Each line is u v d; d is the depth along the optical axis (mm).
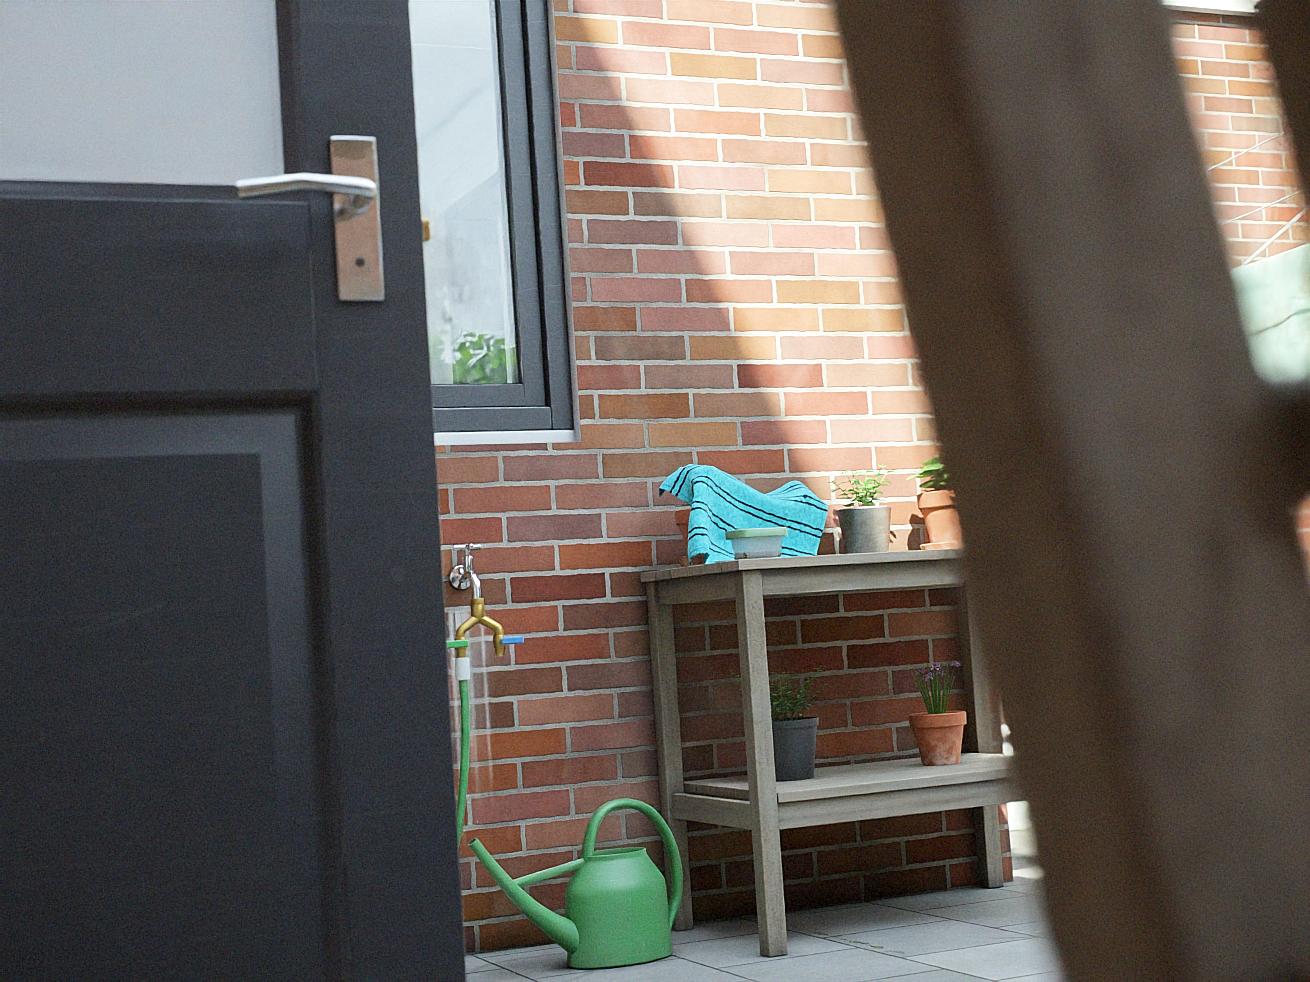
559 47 4097
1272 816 272
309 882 1684
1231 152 6598
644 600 4055
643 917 3606
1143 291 271
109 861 1619
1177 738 266
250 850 1662
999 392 268
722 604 4127
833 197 4333
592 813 3963
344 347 1730
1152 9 277
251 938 1656
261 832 1667
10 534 1614
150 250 1675
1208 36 6605
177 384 1673
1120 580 265
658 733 4009
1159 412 271
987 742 4298
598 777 3976
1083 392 265
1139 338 270
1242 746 271
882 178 282
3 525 1613
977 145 263
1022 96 265
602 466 4046
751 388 4204
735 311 4206
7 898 1587
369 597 1717
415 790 1716
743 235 4232
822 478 4253
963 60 263
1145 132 274
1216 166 280
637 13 4179
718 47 4251
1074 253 267
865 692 4246
